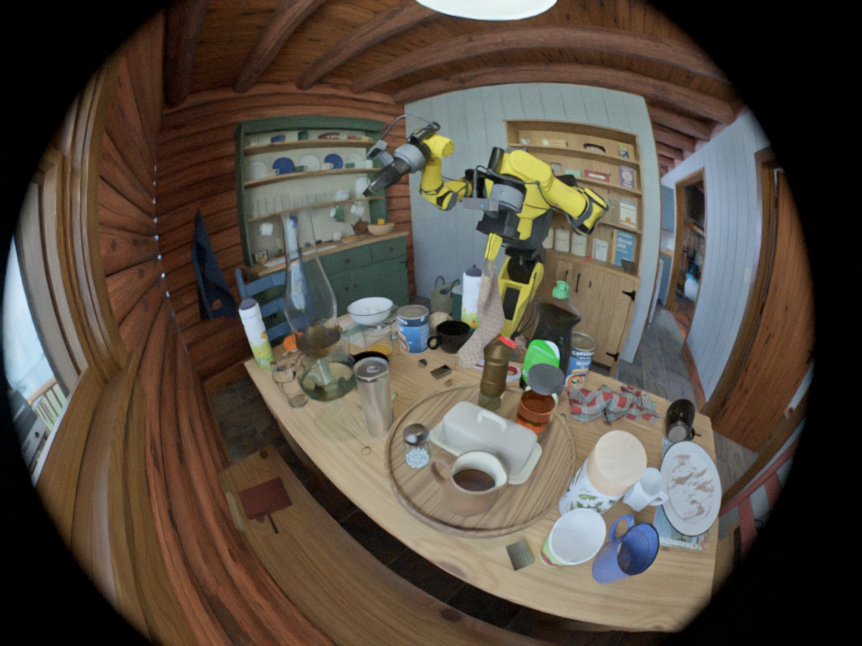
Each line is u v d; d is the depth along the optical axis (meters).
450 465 0.284
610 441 0.252
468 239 2.480
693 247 2.303
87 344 0.158
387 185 0.642
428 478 0.359
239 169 1.203
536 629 0.274
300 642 0.131
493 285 0.617
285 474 0.684
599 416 0.428
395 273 2.252
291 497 0.607
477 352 0.661
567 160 1.448
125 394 0.211
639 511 0.208
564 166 1.496
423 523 0.292
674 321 2.227
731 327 0.587
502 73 1.206
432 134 0.575
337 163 1.909
